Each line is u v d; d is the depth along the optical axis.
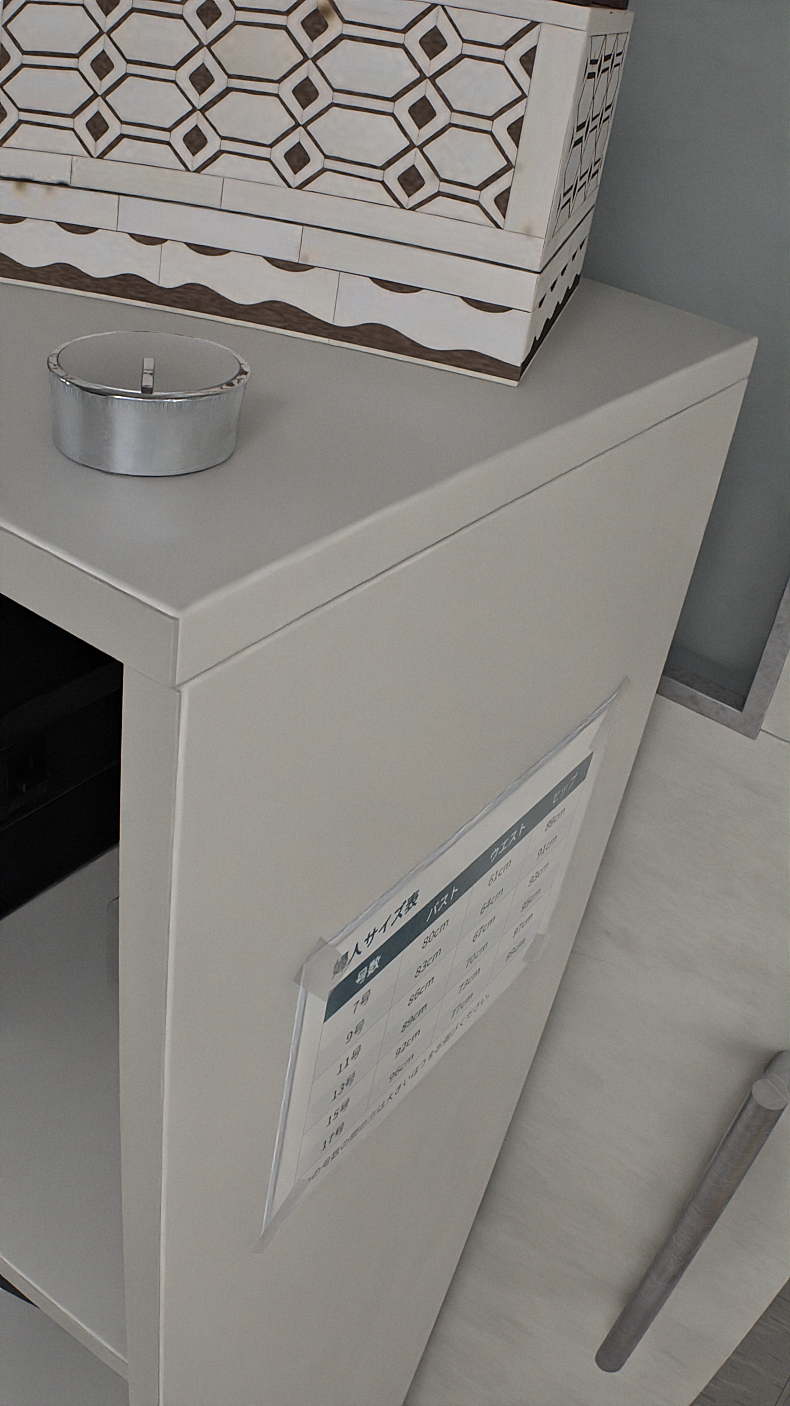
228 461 0.300
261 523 0.274
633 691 0.550
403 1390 0.994
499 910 0.517
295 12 0.330
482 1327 1.004
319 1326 0.607
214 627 0.250
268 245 0.372
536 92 0.326
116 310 0.389
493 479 0.330
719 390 0.469
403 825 0.385
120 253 0.385
